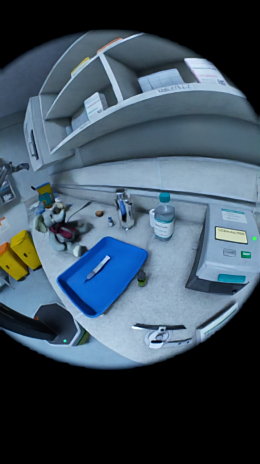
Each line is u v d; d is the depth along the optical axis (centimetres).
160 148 39.5
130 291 24.3
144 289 23.6
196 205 37.3
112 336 10.9
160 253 34.1
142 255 34.6
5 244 101.8
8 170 64.5
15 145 112.1
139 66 18.0
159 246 37.0
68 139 40.3
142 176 48.4
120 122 34.0
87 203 87.7
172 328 8.5
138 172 48.9
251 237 7.5
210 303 9.0
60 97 33.4
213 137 21.5
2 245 99.7
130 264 33.5
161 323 11.6
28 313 49.7
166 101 15.8
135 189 59.3
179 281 21.6
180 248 32.4
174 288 20.2
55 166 125.7
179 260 28.3
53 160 71.3
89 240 50.7
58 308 55.4
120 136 49.4
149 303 18.9
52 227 43.7
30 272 120.7
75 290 26.8
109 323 15.2
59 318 44.9
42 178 158.7
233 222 15.0
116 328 13.4
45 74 47.3
